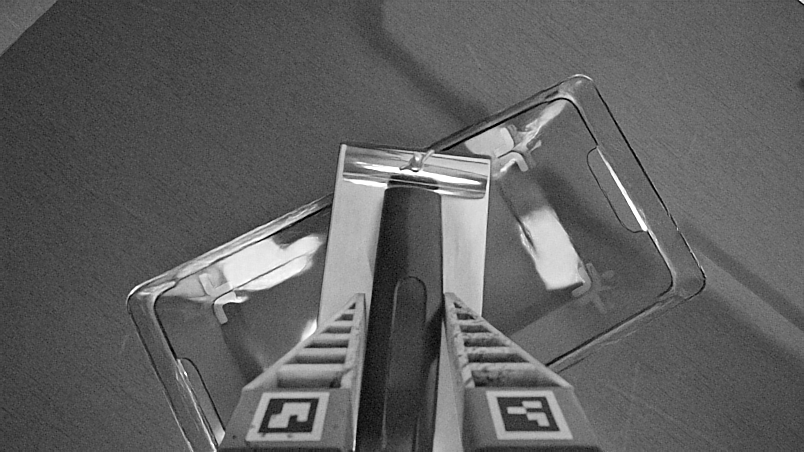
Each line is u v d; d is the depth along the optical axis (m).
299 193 0.424
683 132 0.455
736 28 0.474
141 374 0.395
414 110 0.441
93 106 0.423
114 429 0.388
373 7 0.452
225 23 0.441
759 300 0.437
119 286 0.403
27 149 0.414
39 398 0.387
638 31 0.467
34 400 0.387
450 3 0.458
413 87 0.444
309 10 0.448
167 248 0.410
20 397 0.386
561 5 0.465
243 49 0.439
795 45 0.476
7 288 0.397
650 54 0.464
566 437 0.124
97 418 0.388
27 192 0.409
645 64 0.462
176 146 0.422
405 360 0.184
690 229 0.442
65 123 0.419
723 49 0.470
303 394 0.140
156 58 0.432
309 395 0.140
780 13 0.480
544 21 0.462
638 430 0.414
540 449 0.122
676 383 0.422
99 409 0.389
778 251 0.445
